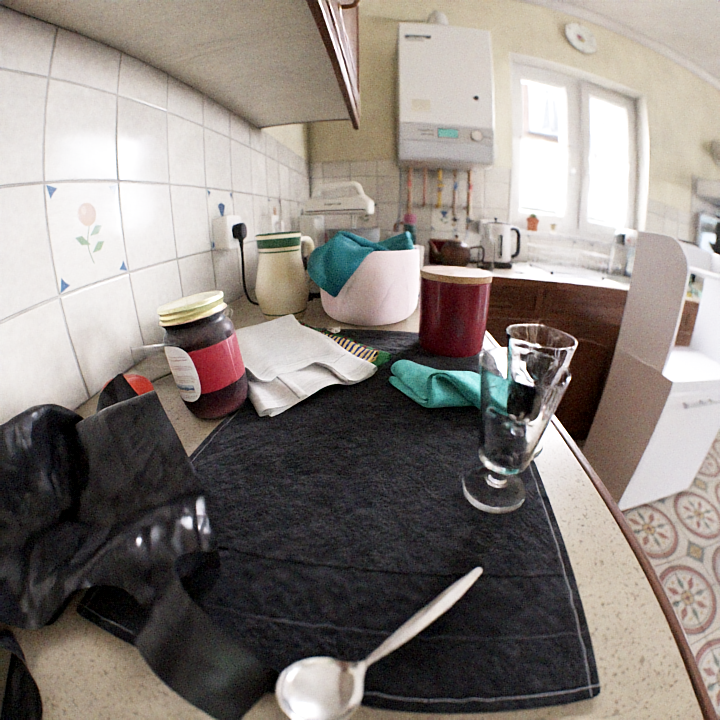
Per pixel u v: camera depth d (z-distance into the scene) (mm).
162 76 406
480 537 206
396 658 136
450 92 1158
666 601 131
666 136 1271
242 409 363
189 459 257
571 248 1711
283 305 647
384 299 590
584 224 1734
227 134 708
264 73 514
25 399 268
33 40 131
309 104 734
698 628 568
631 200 1611
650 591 142
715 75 839
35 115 197
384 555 198
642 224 1598
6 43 101
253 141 876
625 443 1118
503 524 214
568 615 143
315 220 1146
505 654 130
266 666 119
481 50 1040
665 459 1034
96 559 144
